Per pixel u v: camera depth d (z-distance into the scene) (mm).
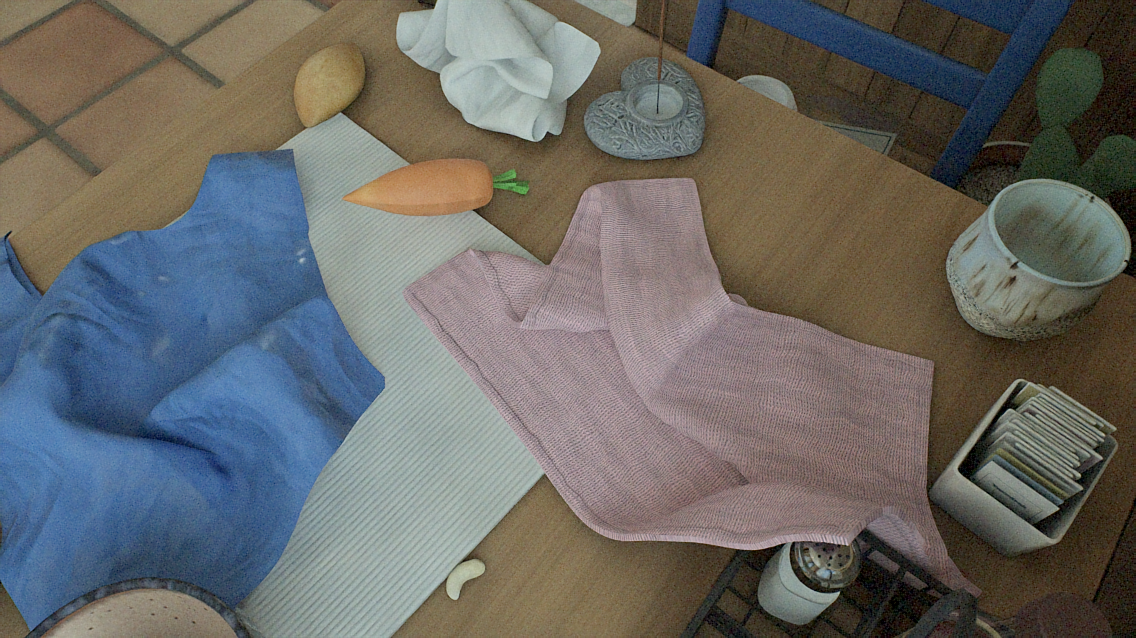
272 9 1896
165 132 674
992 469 454
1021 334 525
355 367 535
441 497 505
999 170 1368
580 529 499
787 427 517
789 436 514
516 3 689
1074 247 546
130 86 1762
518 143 666
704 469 514
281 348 493
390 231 614
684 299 536
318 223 618
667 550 492
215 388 486
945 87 948
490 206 632
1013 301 509
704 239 606
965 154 977
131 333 549
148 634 439
